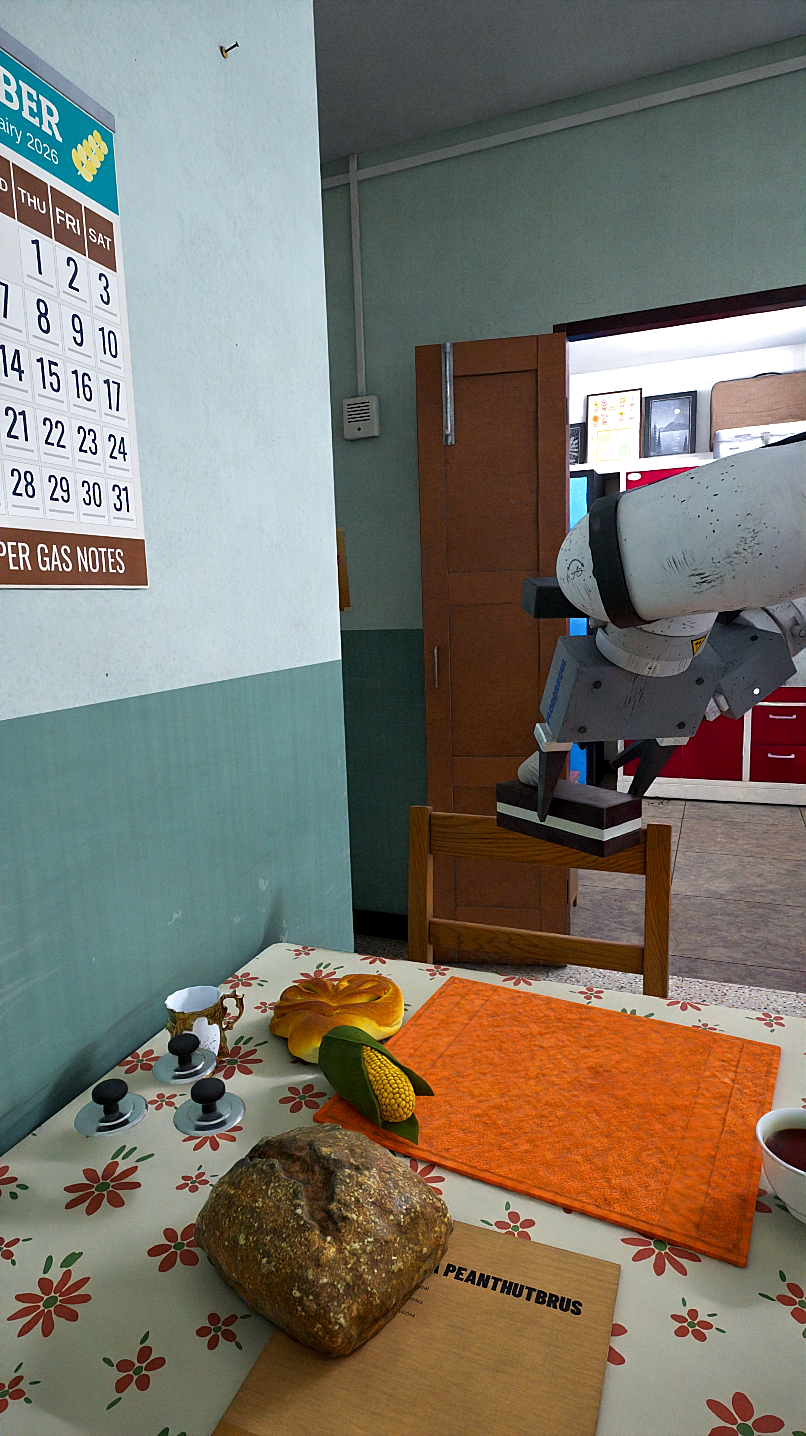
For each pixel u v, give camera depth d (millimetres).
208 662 1042
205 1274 596
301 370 1249
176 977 997
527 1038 893
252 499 1129
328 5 1976
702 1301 559
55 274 786
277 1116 778
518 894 2727
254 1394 500
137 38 890
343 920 1442
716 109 2242
